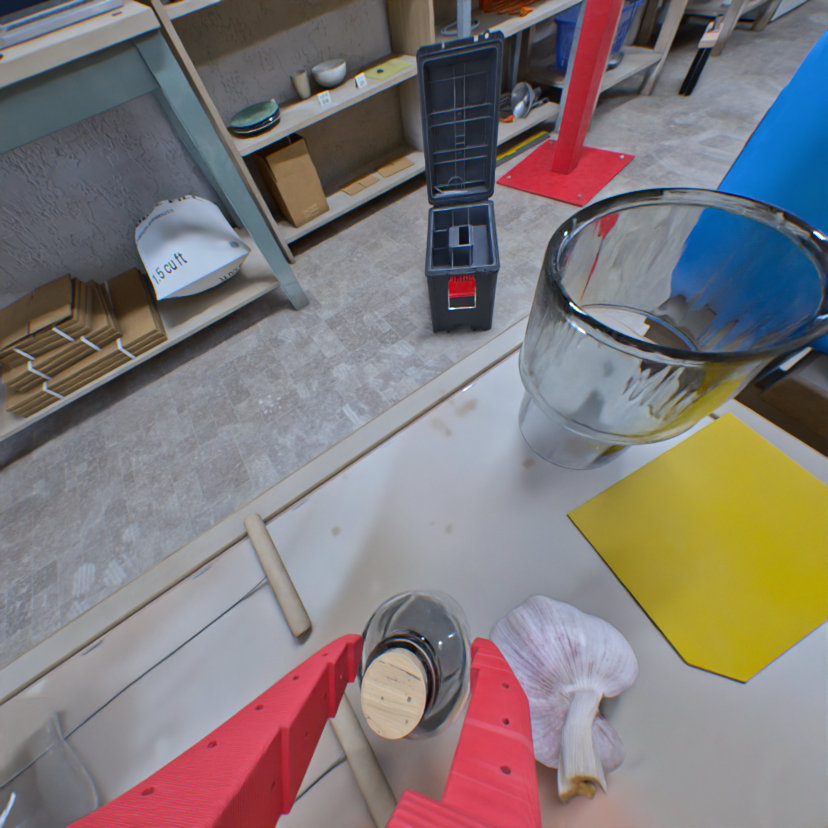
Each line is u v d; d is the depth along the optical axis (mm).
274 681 159
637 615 149
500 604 160
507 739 58
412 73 1417
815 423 216
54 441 1355
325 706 79
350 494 200
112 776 151
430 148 1096
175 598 186
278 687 73
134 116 1280
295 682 75
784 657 135
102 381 1274
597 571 160
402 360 1268
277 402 1266
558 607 131
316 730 74
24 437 1395
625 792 124
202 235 1220
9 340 1122
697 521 162
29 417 1232
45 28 785
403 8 1389
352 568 179
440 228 1292
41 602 1025
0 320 1205
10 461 1340
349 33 1463
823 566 146
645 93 1964
